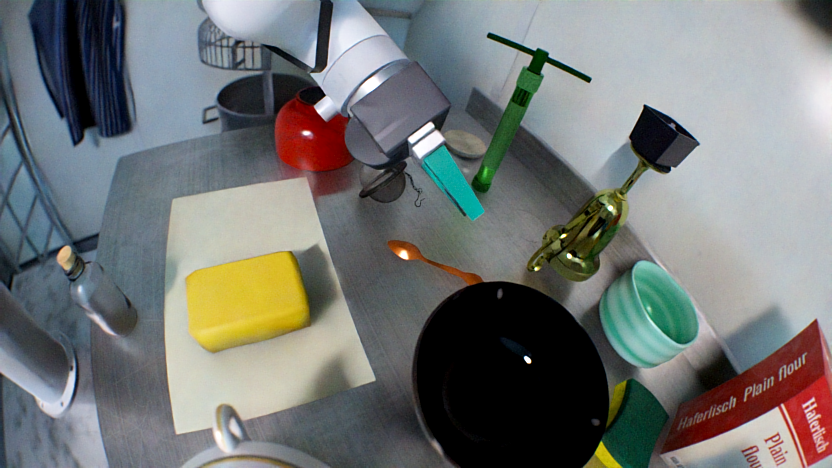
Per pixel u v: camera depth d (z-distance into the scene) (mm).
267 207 320
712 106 275
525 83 317
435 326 214
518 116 348
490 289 234
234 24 146
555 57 455
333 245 312
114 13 438
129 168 294
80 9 292
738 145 259
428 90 200
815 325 125
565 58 440
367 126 201
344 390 223
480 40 582
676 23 272
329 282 283
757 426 137
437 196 407
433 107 202
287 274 232
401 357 254
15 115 292
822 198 161
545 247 323
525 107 340
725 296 309
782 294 230
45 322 198
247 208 311
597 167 453
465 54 631
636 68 349
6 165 336
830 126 124
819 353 100
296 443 186
